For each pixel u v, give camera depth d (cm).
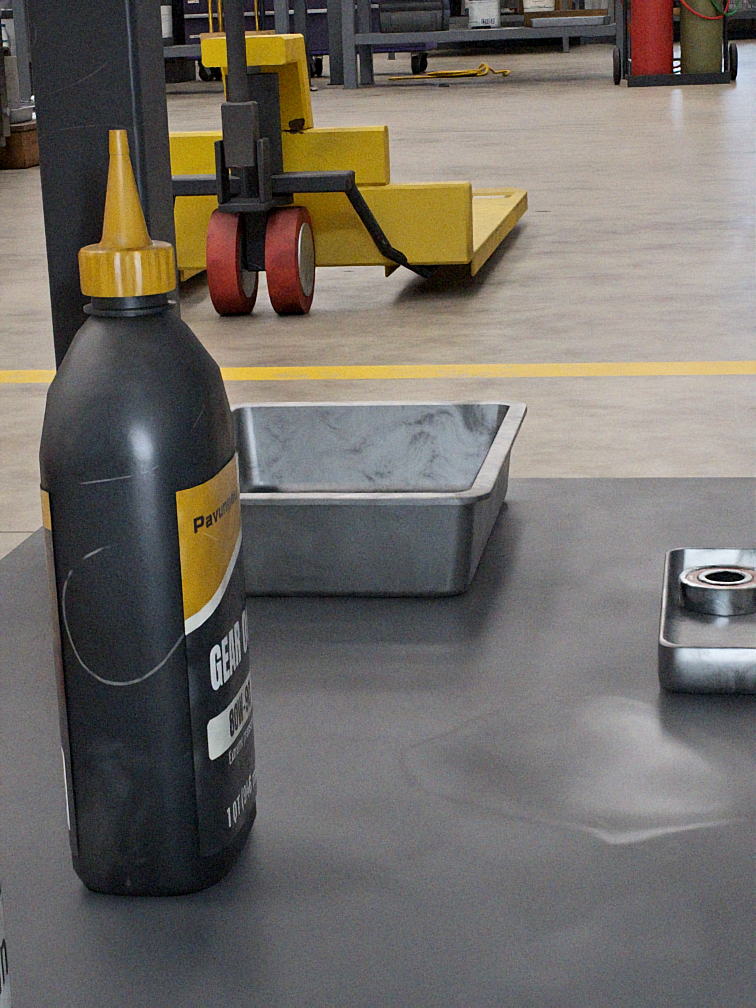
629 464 225.5
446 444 130.2
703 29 1076.1
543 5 1732.5
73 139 127.4
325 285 377.8
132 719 71.3
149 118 128.3
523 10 1787.1
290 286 336.7
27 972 68.3
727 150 645.6
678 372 278.0
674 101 932.9
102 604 70.4
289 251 334.9
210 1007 65.4
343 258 353.7
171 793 71.9
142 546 69.7
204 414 71.0
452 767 84.8
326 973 67.3
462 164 635.2
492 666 97.3
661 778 82.7
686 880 73.2
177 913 72.2
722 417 247.9
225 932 70.6
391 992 65.8
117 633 70.6
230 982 67.0
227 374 290.9
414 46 1384.6
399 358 298.0
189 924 71.3
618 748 86.1
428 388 274.2
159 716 71.2
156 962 68.6
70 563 70.4
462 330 320.5
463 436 129.9
